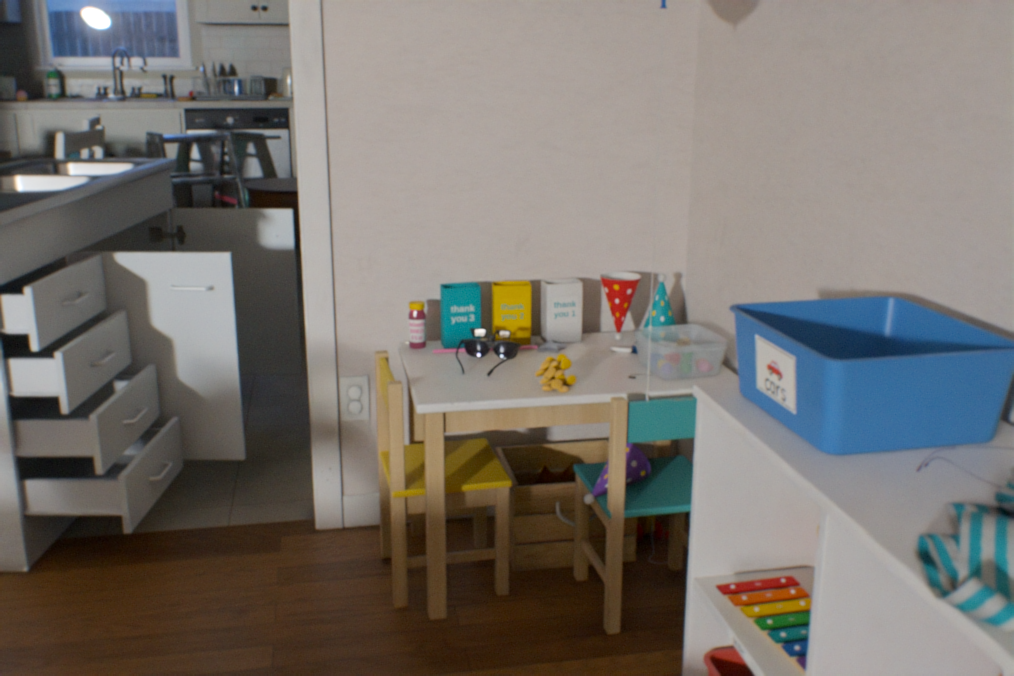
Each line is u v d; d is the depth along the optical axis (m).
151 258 2.626
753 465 1.577
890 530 1.071
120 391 2.470
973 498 1.149
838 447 1.261
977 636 0.888
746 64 2.209
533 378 2.223
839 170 1.838
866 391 1.240
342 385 2.537
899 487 1.177
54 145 5.928
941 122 1.534
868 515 1.105
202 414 2.736
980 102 1.443
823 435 1.265
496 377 2.230
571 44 2.429
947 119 1.519
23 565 2.402
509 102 2.438
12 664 2.044
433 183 2.454
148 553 2.497
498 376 2.237
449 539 2.571
